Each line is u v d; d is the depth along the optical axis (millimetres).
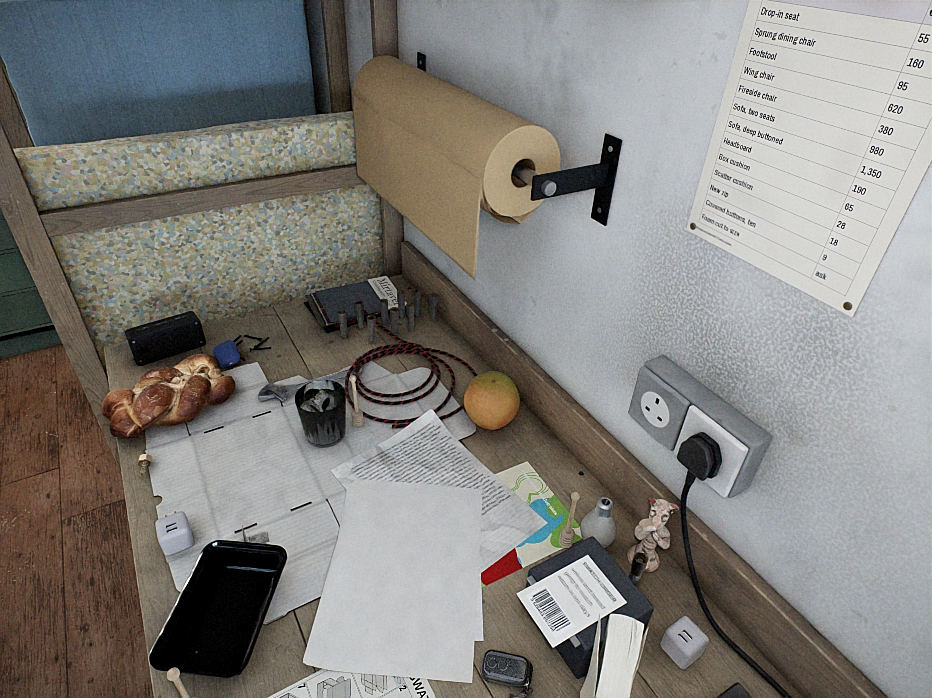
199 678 716
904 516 574
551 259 968
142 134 1537
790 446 666
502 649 757
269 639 756
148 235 1217
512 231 1048
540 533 899
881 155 505
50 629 1608
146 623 767
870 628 640
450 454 1018
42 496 1958
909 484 562
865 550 620
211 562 810
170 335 1187
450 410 1107
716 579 799
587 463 999
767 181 602
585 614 719
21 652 1557
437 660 742
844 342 579
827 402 612
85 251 1174
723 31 601
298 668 729
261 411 1087
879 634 633
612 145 774
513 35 896
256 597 796
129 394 1032
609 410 942
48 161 1055
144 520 893
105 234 1175
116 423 990
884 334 545
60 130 1442
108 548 1812
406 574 835
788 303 620
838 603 667
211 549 816
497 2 908
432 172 880
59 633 1600
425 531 893
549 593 739
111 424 999
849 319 569
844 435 606
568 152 859
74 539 1833
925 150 477
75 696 1477
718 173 649
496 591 821
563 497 957
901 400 547
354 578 824
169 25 1443
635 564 799
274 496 933
